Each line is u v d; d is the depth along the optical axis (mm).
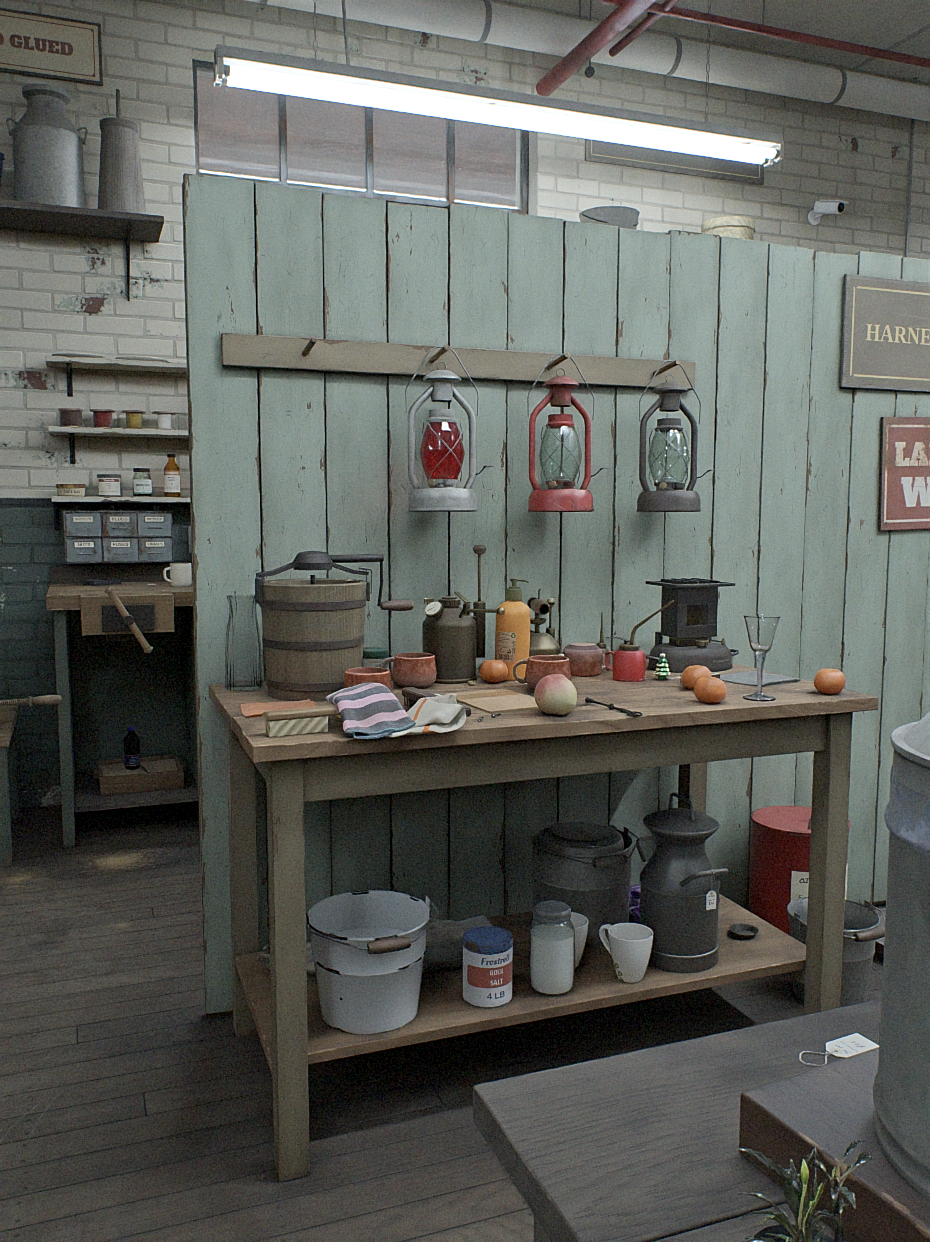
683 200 4843
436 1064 2189
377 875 2480
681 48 4450
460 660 2279
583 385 2540
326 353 2284
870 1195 548
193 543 2257
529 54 4498
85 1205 1743
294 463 2303
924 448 2926
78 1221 1704
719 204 4911
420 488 2311
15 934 2858
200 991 2520
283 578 2321
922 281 2878
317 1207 1739
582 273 2508
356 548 2378
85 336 3976
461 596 2273
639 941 2103
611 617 2643
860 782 2987
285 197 2237
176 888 3209
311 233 2265
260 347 2231
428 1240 1660
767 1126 618
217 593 2274
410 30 4301
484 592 2500
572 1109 691
